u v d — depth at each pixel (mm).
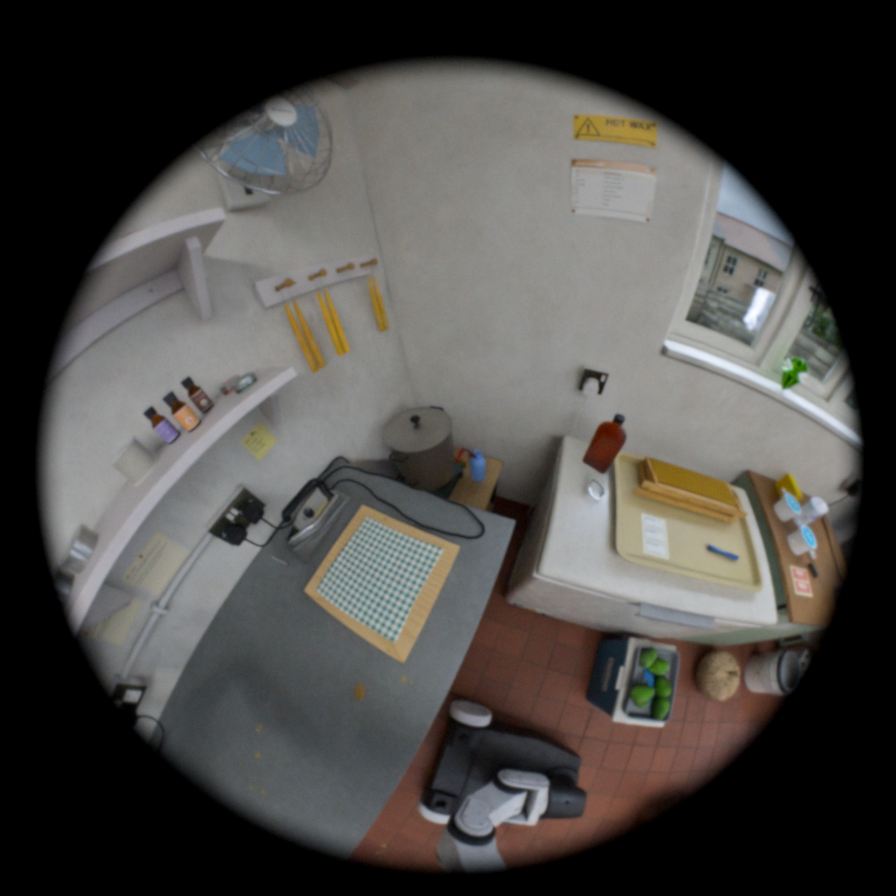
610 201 274
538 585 591
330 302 487
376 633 374
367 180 398
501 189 352
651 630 587
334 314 513
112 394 154
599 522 535
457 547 487
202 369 305
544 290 533
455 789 412
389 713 276
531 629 1004
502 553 476
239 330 349
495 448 1161
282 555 512
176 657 258
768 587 266
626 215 282
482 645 986
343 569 470
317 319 522
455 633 375
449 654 349
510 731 606
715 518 451
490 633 1021
